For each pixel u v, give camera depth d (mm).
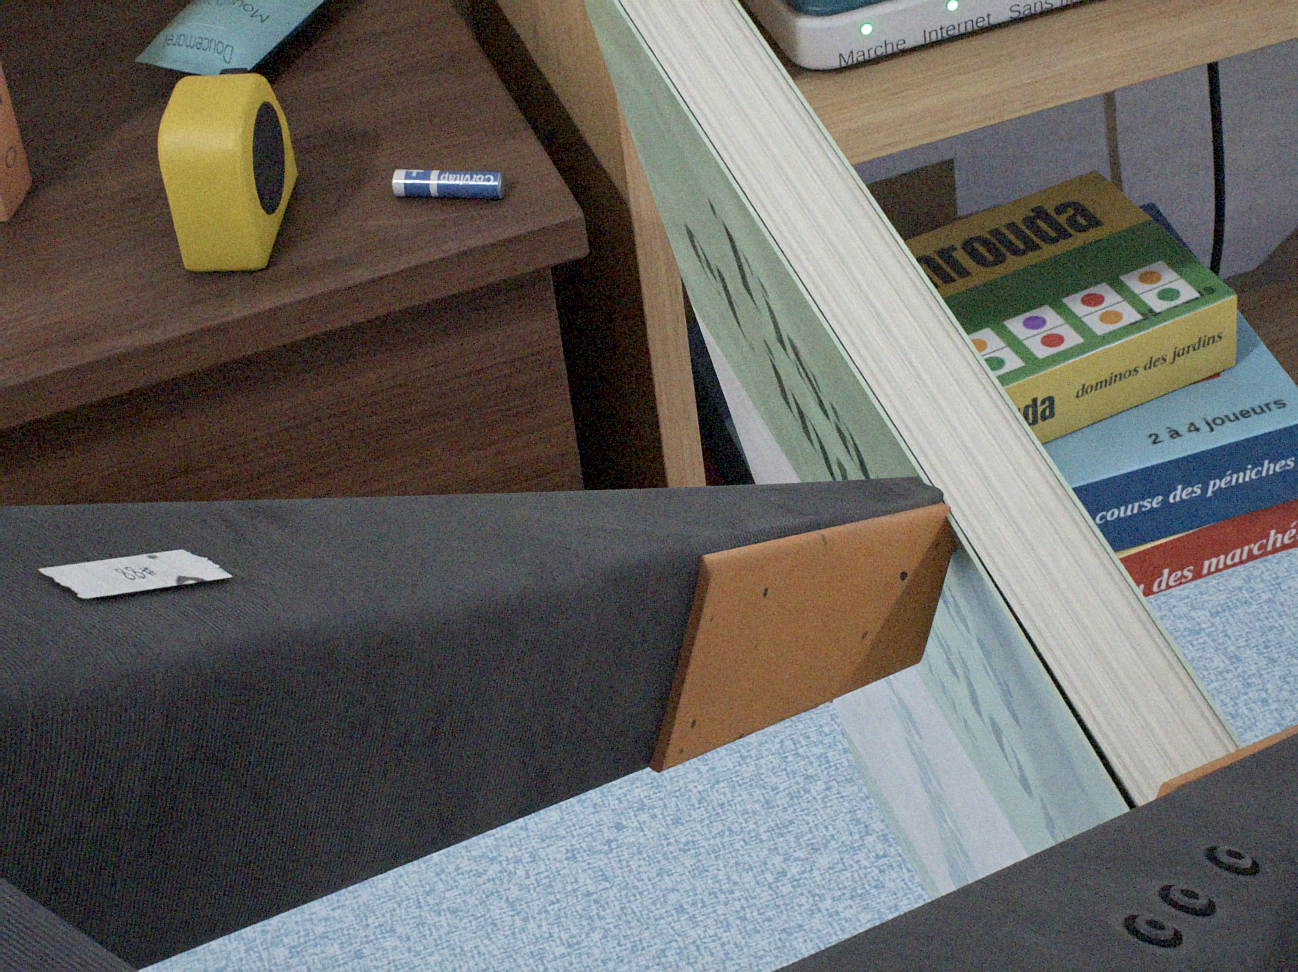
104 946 179
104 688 171
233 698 181
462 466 1223
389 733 195
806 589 232
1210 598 663
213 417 1167
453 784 204
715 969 596
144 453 1166
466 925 612
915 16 1267
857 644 242
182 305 1135
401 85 1240
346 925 615
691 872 617
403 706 195
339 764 192
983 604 250
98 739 172
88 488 1166
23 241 1181
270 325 1135
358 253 1148
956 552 251
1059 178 1644
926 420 252
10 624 172
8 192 1191
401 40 1268
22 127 1248
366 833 198
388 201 1174
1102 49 1269
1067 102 1271
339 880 197
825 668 240
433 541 204
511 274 1159
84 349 1120
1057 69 1261
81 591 179
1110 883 178
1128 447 1438
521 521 213
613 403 1380
